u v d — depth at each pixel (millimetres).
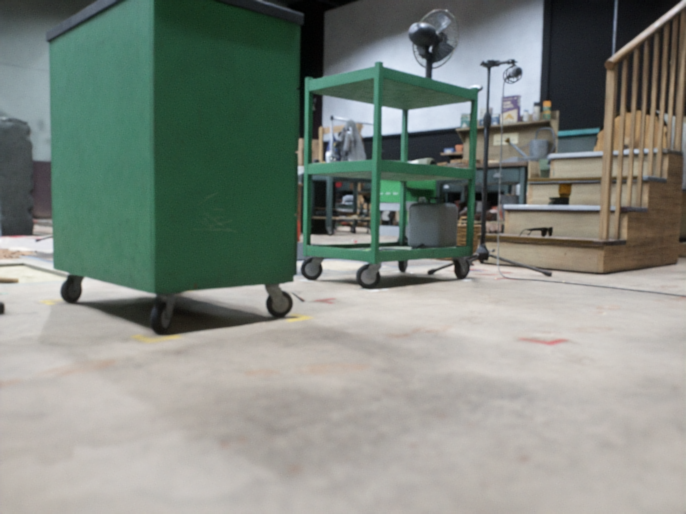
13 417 886
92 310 1796
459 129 6689
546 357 1315
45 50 9226
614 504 654
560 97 8217
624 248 3268
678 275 3172
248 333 1509
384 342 1435
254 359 1251
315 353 1313
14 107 8985
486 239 3575
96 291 2192
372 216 2336
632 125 3289
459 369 1202
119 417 894
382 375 1148
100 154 1626
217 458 755
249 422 883
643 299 2246
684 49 3730
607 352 1374
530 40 8474
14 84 8965
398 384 1091
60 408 929
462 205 6570
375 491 674
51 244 4697
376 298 2147
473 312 1886
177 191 1447
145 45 1409
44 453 760
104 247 1631
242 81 1551
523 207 3698
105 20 1569
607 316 1858
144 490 667
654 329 1661
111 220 1590
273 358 1262
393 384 1090
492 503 651
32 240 5163
